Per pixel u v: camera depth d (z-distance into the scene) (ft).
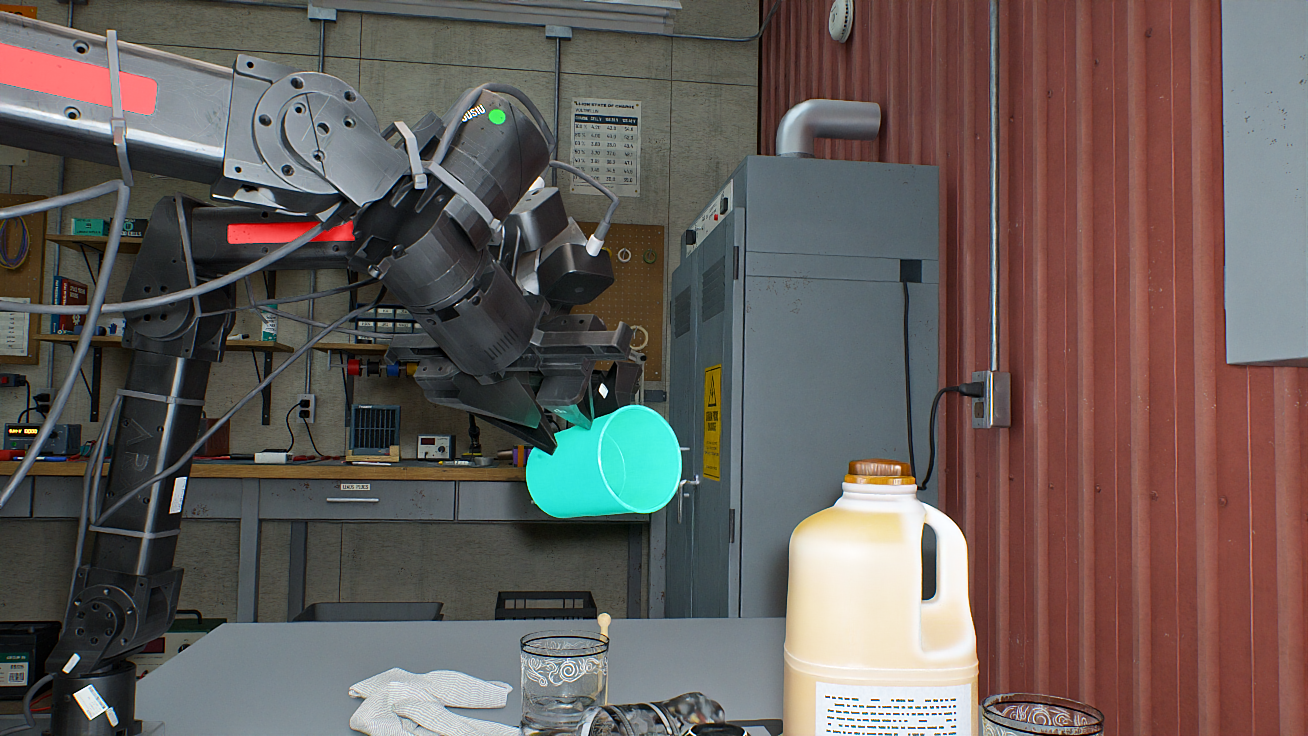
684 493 8.428
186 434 2.701
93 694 2.572
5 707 9.418
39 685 2.601
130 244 11.042
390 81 12.219
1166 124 4.599
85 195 1.559
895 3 8.050
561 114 12.498
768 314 6.648
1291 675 3.705
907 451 6.733
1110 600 4.932
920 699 1.988
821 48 10.240
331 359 11.937
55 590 11.362
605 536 12.282
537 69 12.487
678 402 8.907
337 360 11.946
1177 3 4.542
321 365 11.917
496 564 12.076
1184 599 4.382
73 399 11.503
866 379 6.720
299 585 11.477
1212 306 4.242
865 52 8.858
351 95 1.570
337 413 11.912
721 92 12.810
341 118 1.530
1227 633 4.109
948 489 6.863
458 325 1.747
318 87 1.539
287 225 2.649
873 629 1.999
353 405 11.160
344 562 11.826
